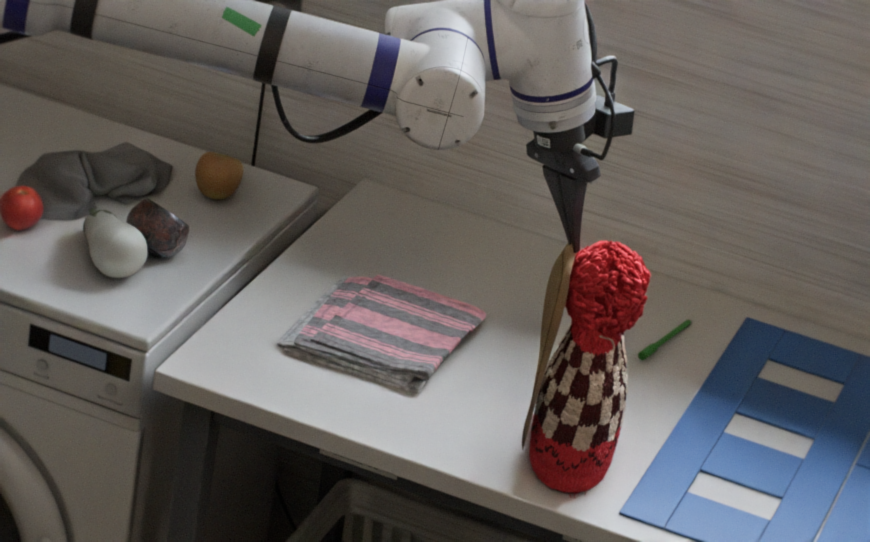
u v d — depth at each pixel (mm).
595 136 3758
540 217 3845
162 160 3870
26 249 3565
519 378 3462
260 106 3932
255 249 3684
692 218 3751
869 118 3589
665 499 3242
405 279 3658
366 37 2885
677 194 3745
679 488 3270
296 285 3593
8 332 3479
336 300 3534
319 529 3855
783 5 3571
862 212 3648
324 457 3350
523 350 3531
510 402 3403
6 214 3578
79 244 3601
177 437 3619
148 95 4020
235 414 3314
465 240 3793
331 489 3912
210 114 3991
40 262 3539
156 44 2864
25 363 3489
